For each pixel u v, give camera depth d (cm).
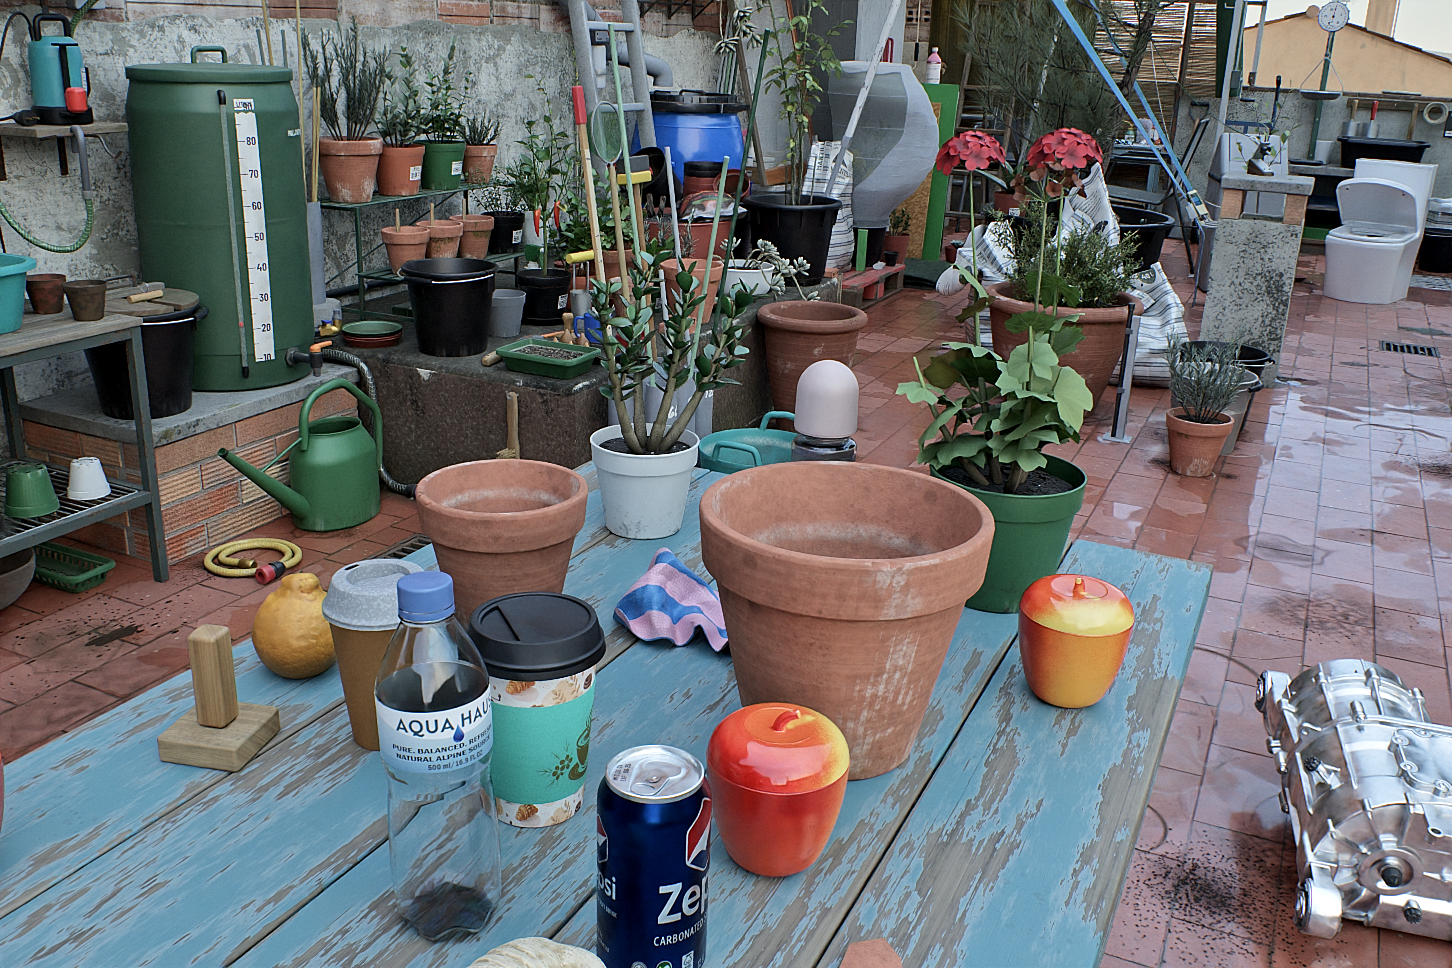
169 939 69.6
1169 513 361.0
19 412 302.4
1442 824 176.7
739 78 638.2
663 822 63.2
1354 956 184.3
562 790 80.3
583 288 402.2
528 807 80.1
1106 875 78.1
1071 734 94.1
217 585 293.3
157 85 298.2
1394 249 668.4
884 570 77.4
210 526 311.9
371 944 69.9
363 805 82.5
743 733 74.8
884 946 69.9
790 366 407.6
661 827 63.2
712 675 101.0
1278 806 221.3
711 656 104.1
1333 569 325.3
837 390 118.0
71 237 313.7
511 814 80.6
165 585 292.2
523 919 72.4
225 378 320.5
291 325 326.6
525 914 72.9
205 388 321.2
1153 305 498.6
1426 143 809.5
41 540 262.1
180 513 302.5
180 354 298.7
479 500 109.7
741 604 83.2
